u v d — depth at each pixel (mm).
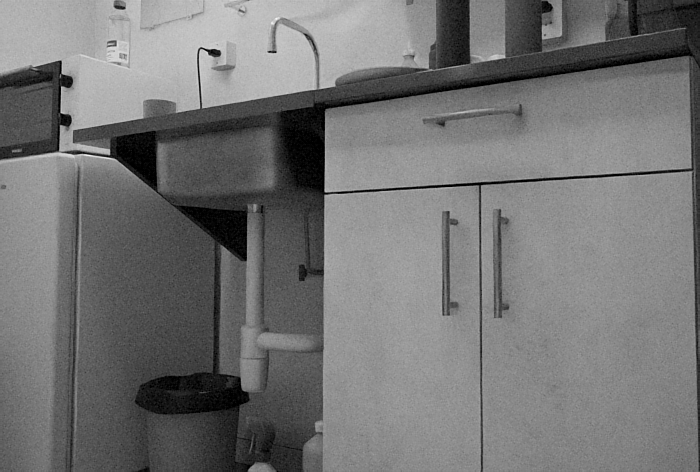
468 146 1072
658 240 914
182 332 1924
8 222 1719
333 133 1215
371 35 1808
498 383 1026
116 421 1733
